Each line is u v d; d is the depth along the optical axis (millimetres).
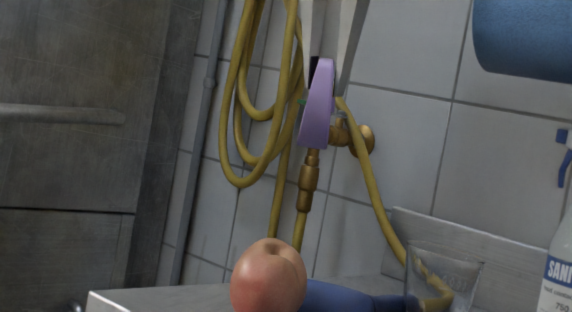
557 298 940
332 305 809
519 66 940
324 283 828
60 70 1267
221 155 1373
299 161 1358
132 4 1362
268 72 1417
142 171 1448
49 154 1278
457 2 1194
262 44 1431
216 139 1484
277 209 1335
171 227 1541
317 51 821
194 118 1525
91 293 753
